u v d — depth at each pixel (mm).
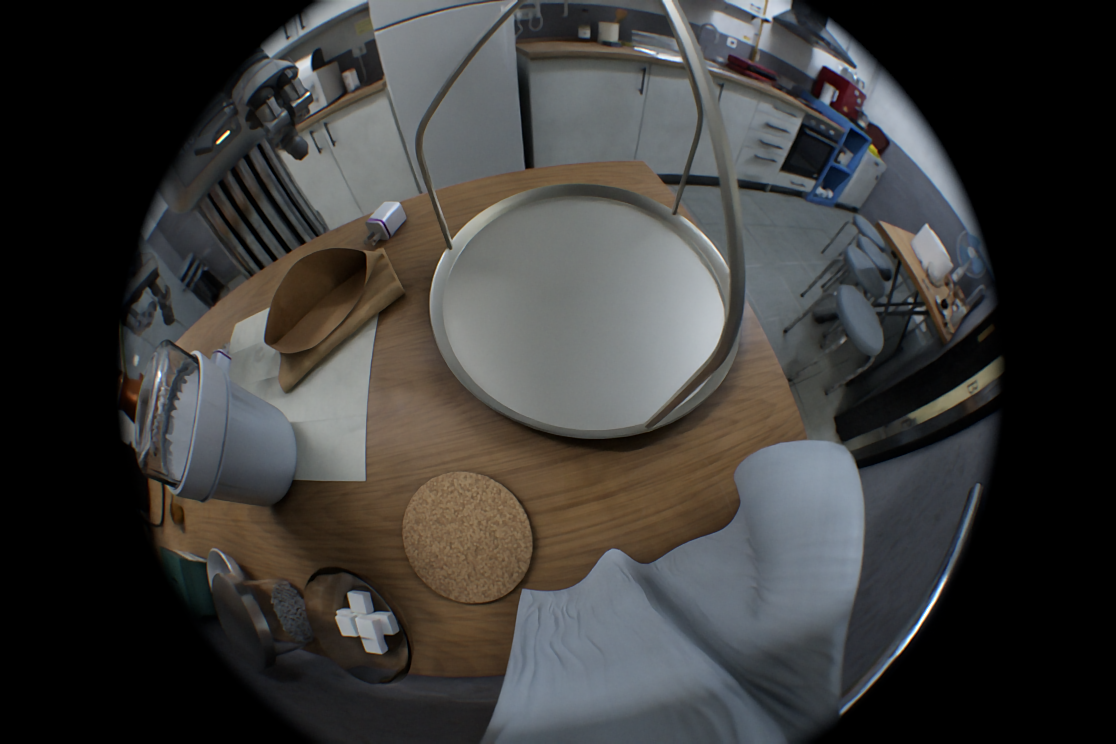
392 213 272
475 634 151
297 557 158
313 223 582
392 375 224
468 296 249
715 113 57
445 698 107
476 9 504
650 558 174
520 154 1282
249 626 65
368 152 1111
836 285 1443
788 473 78
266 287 275
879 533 117
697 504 187
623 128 1270
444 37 595
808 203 1846
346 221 1440
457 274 259
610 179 325
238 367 227
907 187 1070
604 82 995
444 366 227
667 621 76
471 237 276
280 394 215
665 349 230
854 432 948
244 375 223
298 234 562
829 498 57
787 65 978
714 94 54
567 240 275
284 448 167
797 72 1007
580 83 990
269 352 234
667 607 99
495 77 855
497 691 120
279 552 157
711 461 199
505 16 70
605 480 196
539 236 277
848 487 55
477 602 157
